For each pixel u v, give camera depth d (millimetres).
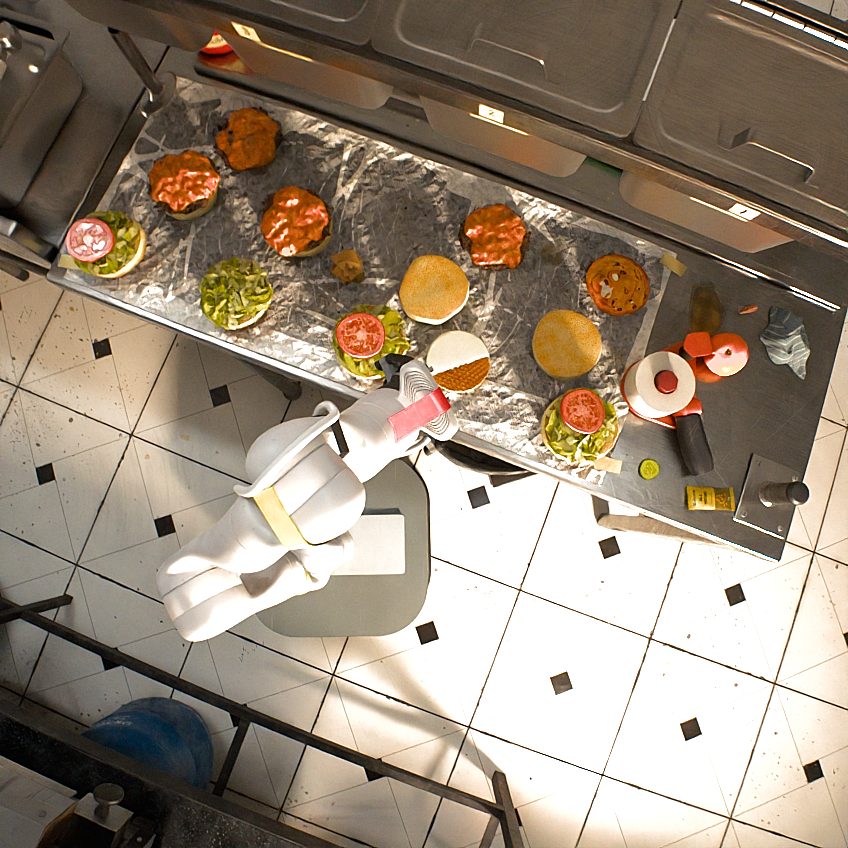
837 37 458
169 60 899
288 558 842
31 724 971
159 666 1580
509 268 858
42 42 787
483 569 1647
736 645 1639
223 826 955
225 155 866
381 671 1600
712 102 478
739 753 1597
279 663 1593
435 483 1676
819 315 874
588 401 784
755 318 870
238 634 1600
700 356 858
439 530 1658
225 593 614
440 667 1606
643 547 1670
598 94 482
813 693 1626
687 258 879
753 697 1620
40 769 956
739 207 494
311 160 879
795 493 754
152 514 1637
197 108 887
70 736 986
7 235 760
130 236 810
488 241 850
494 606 1634
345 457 494
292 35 487
